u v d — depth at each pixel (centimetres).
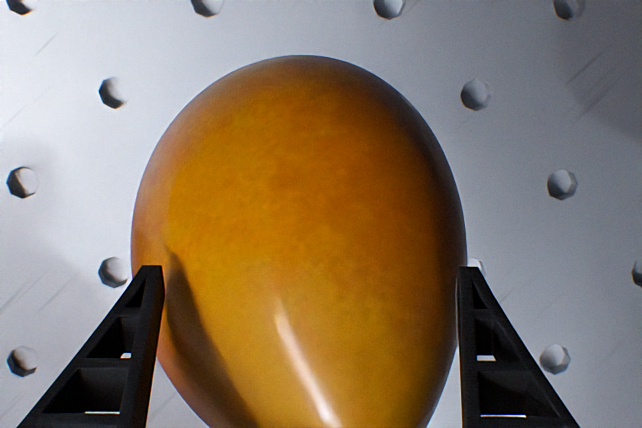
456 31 63.7
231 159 33.7
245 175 33.3
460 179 64.4
